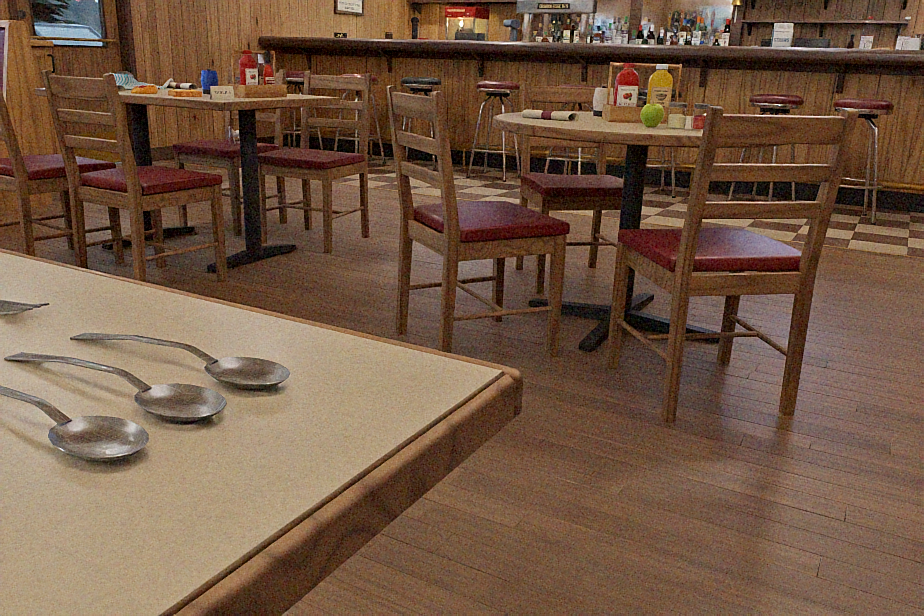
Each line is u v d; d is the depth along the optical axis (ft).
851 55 17.430
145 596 0.959
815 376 8.425
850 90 18.662
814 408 7.628
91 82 9.289
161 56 22.346
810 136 6.495
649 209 17.826
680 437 6.948
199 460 1.281
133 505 1.149
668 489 6.084
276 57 26.319
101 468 1.247
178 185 10.142
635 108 8.886
